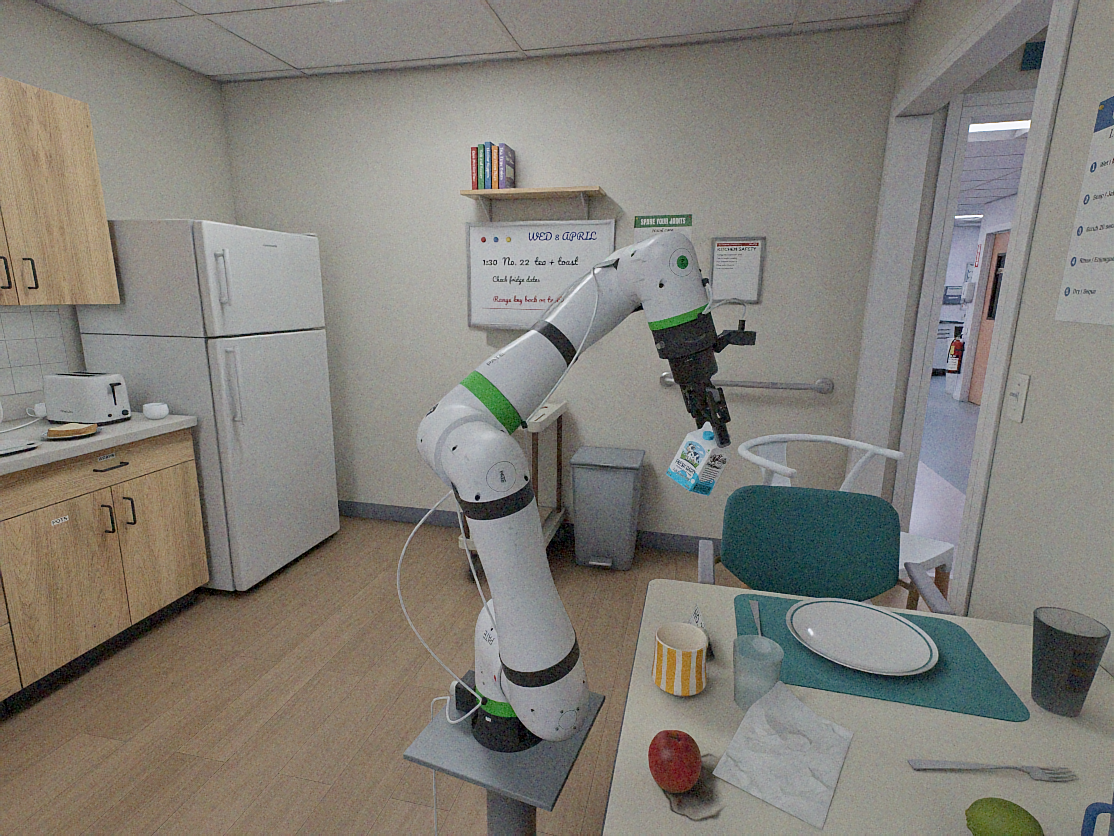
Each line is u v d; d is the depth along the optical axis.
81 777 1.750
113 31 2.715
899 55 2.565
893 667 1.027
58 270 2.256
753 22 2.529
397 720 1.965
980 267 7.562
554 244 3.062
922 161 2.536
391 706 2.030
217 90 3.325
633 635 2.453
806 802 0.770
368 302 3.395
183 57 2.990
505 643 0.881
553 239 3.058
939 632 1.156
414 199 3.206
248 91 3.310
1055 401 1.295
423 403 3.442
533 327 1.032
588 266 3.043
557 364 1.000
